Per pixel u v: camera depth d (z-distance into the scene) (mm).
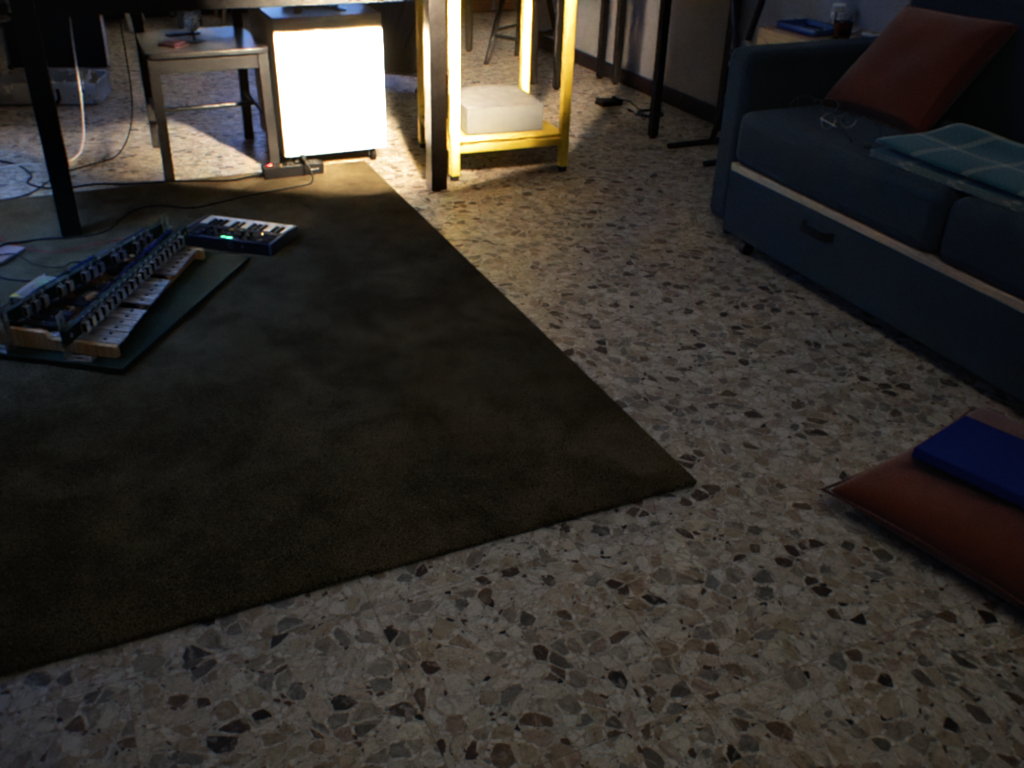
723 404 2253
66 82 4589
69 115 4260
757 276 2905
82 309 2480
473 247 3049
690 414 2210
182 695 1469
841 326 2625
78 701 1454
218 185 3462
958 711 1479
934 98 2683
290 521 1818
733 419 2196
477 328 2535
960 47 2692
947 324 2351
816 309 2714
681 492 1950
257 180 3520
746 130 2899
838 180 2589
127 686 1481
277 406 2174
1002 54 2724
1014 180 2237
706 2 4295
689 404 2249
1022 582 1622
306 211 3259
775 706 1478
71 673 1501
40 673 1499
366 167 3689
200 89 4722
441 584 1697
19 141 3907
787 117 2849
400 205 3331
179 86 4764
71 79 4586
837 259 2656
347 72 3563
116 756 1371
